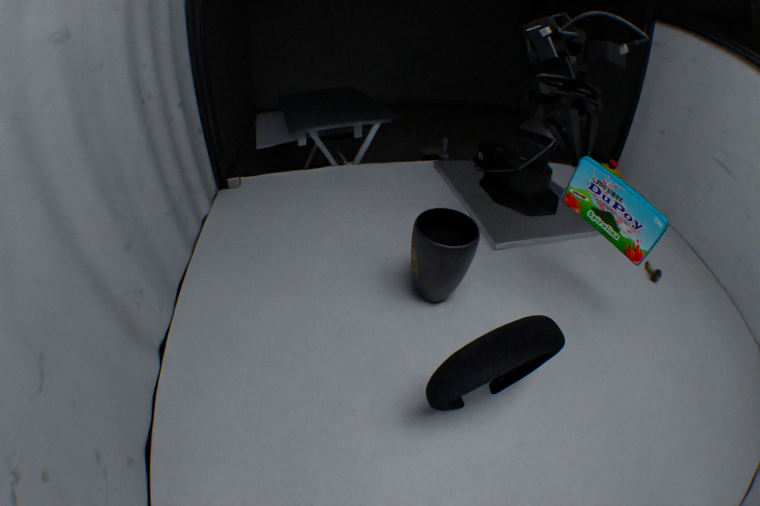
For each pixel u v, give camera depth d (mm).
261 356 356
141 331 301
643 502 172
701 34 297
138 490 170
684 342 354
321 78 3796
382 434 293
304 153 2774
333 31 3341
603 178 299
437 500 234
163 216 391
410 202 640
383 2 3168
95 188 216
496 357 216
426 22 3486
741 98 260
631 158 808
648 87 631
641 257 284
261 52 3276
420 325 408
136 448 210
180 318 384
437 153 2764
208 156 602
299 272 473
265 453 262
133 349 265
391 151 2849
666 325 390
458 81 4261
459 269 366
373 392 332
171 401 285
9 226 86
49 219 141
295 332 389
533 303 441
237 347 362
